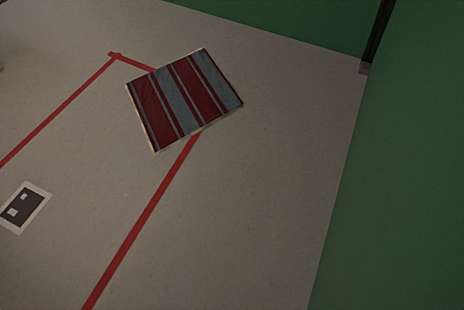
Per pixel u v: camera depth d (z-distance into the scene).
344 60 0.882
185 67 0.870
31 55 0.916
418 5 0.340
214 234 0.586
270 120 0.753
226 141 0.717
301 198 0.628
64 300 0.522
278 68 0.866
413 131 0.197
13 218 0.611
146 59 0.897
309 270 0.545
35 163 0.688
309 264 0.551
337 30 0.845
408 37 0.340
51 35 0.974
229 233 0.587
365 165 0.360
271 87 0.821
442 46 0.192
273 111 0.770
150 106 0.782
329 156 0.688
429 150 0.156
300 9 0.847
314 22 0.860
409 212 0.157
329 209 0.613
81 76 0.858
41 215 0.614
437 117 0.159
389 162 0.238
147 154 0.698
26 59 0.905
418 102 0.208
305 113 0.765
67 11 1.056
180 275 0.543
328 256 0.441
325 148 0.701
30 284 0.538
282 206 0.618
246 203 0.623
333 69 0.860
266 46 0.925
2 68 0.873
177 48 0.926
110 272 0.548
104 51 0.922
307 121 0.749
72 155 0.699
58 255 0.567
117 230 0.594
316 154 0.691
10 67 0.885
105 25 1.003
